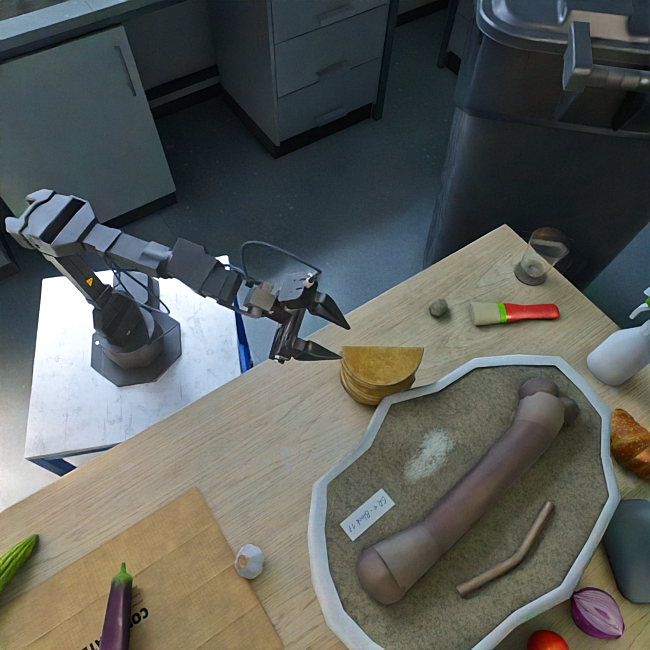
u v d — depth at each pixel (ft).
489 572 2.336
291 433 3.096
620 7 3.064
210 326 3.940
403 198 7.603
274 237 7.193
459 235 4.818
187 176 7.752
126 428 3.527
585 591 2.561
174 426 3.106
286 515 2.861
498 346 3.418
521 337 3.455
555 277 3.708
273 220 7.348
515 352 3.397
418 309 3.552
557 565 2.376
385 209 7.489
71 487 2.917
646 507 2.802
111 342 3.528
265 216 7.383
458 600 2.295
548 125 3.659
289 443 3.066
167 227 7.250
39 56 4.841
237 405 3.180
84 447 3.457
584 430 2.700
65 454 3.500
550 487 2.552
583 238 4.542
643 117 3.443
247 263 6.960
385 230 7.291
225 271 2.451
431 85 8.940
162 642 2.538
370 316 3.517
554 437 2.612
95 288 3.171
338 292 6.750
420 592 2.308
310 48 6.611
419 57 9.338
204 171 7.810
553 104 3.484
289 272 6.898
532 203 4.310
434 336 3.447
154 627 2.570
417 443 2.648
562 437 2.680
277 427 3.114
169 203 7.405
